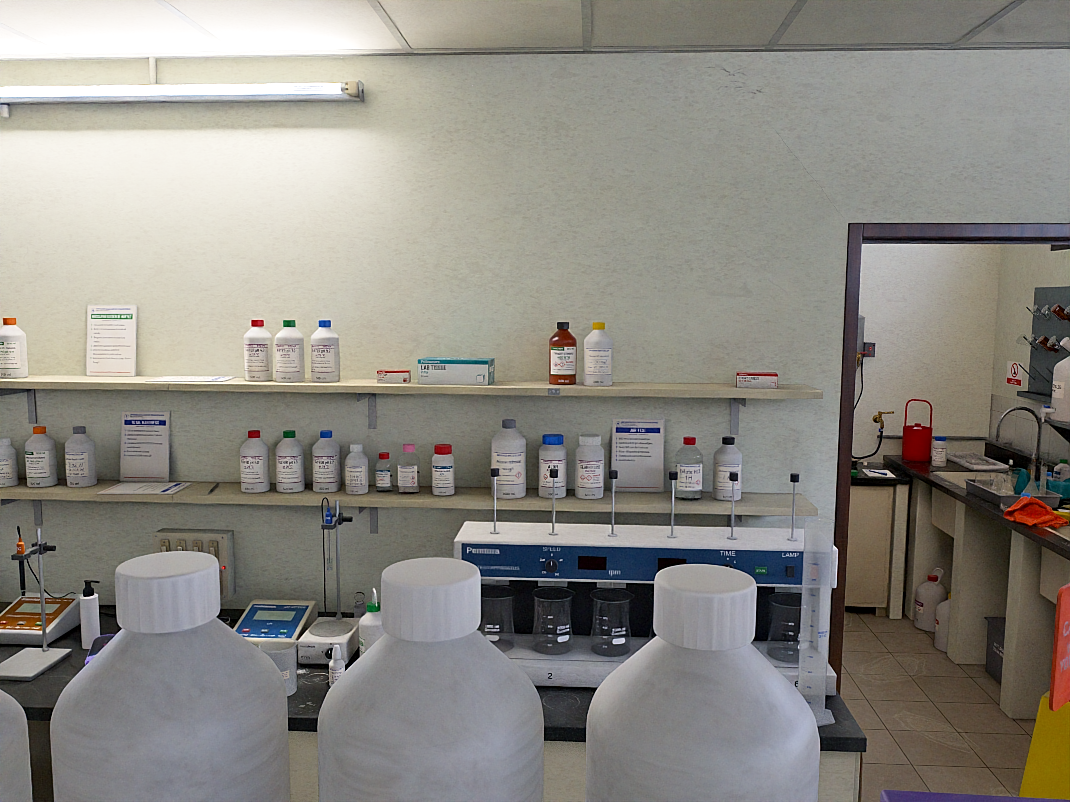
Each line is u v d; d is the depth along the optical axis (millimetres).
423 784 280
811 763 288
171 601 304
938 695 4257
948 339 5599
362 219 2610
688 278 2568
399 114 2569
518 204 2576
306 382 2534
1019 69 2447
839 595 2639
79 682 306
